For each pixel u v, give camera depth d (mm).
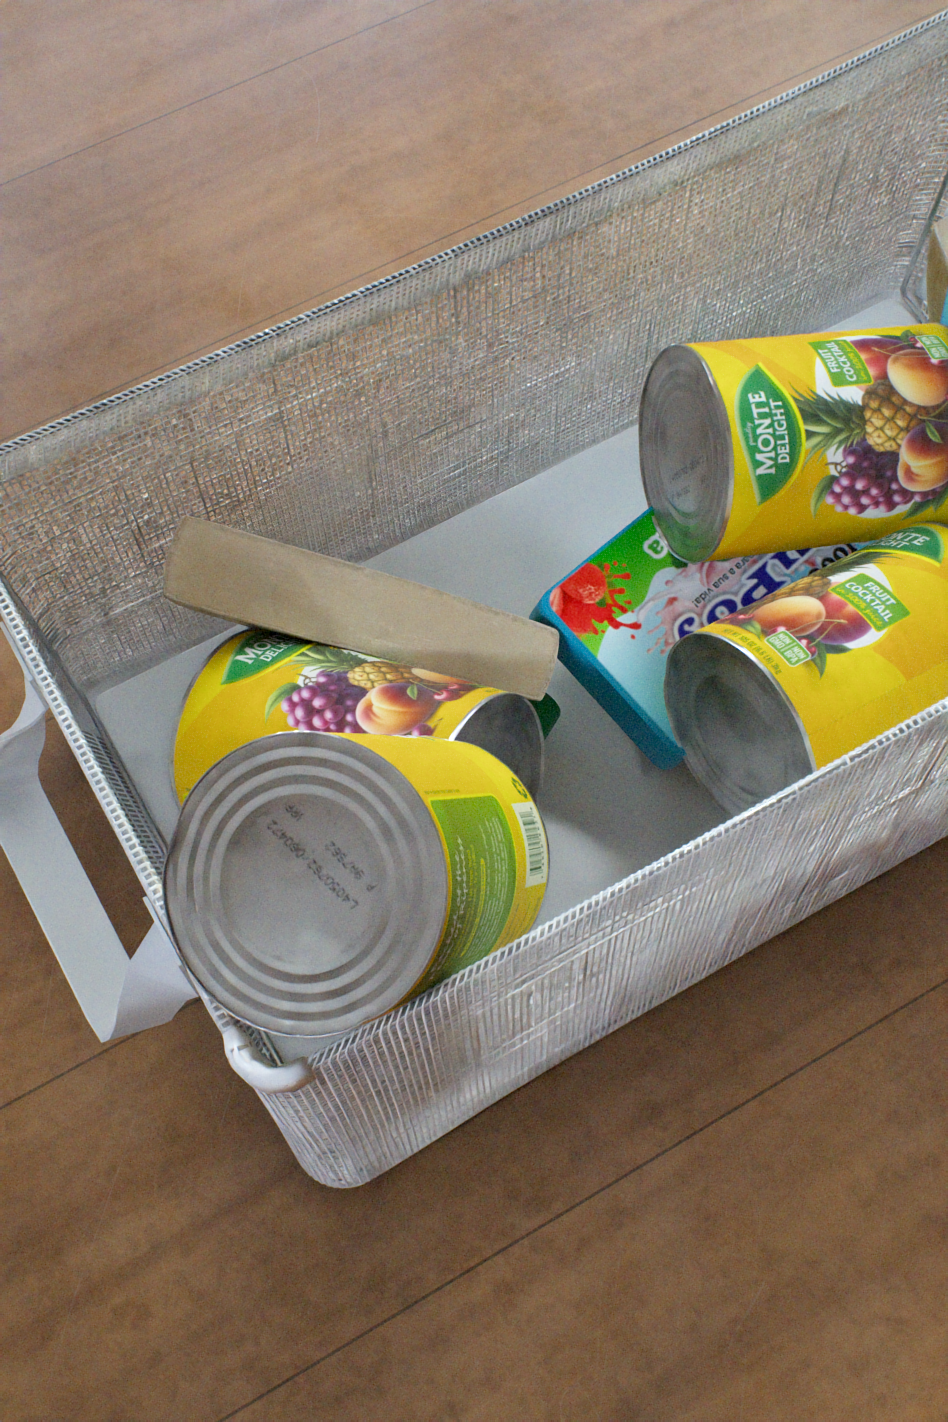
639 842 619
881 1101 585
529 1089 588
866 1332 553
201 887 431
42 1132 583
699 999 601
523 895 484
